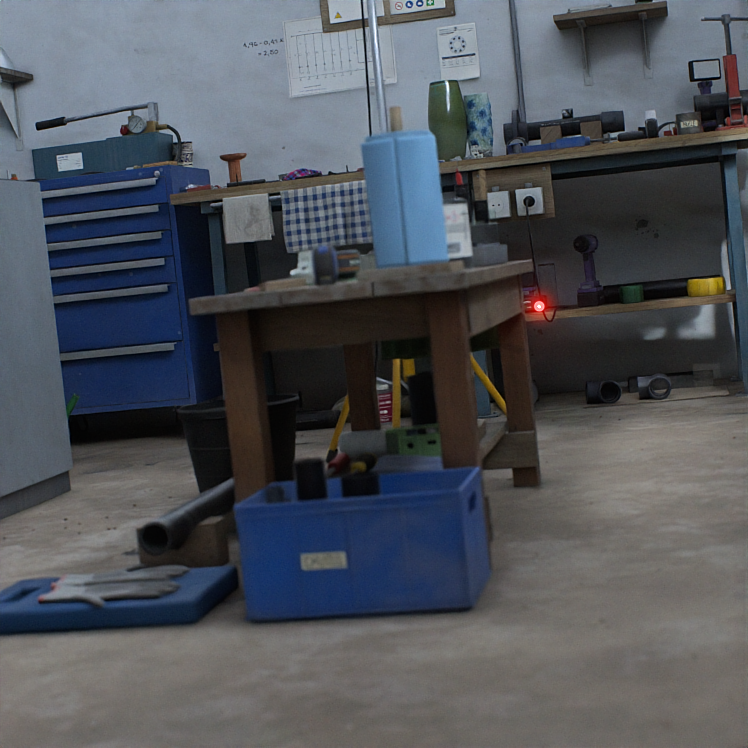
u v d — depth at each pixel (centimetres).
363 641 224.7
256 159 591.2
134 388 545.4
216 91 591.9
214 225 533.1
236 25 588.1
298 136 587.2
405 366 412.3
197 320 550.6
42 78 605.0
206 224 571.2
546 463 390.2
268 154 590.1
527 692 189.9
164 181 536.6
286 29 584.4
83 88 602.1
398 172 255.8
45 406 421.8
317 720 187.4
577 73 565.0
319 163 586.6
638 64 560.5
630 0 559.0
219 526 295.3
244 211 514.5
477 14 570.1
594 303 519.3
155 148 562.2
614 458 386.2
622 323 569.8
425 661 209.8
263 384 270.4
